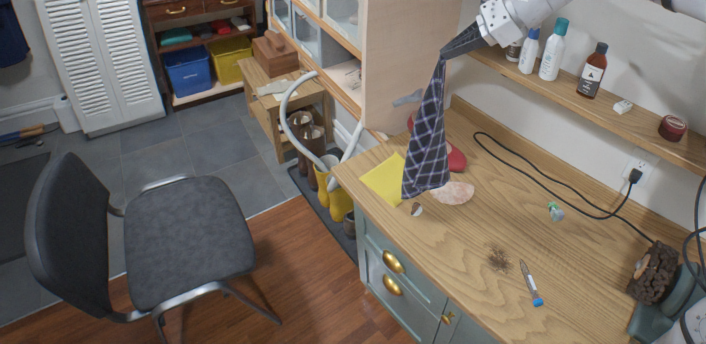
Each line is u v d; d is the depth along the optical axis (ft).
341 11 3.501
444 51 2.009
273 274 3.750
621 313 1.778
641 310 1.719
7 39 3.622
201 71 6.428
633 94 2.531
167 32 6.036
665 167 2.397
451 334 2.448
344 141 6.271
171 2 5.447
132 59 5.048
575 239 2.397
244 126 6.377
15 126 4.039
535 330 1.678
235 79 7.155
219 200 3.336
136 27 4.983
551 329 1.686
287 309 3.344
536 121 3.219
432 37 3.434
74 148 4.355
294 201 5.039
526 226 2.503
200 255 2.591
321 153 5.065
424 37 3.340
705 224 2.181
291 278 3.773
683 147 2.027
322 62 3.618
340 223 4.841
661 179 2.427
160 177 4.587
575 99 2.499
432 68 3.610
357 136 3.860
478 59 3.007
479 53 3.006
